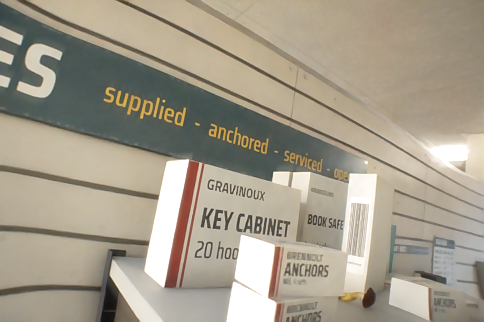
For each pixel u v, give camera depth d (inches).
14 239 18.13
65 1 20.45
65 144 20.24
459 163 117.93
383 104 77.86
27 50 18.66
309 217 24.79
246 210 19.33
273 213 20.84
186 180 16.68
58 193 19.82
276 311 9.99
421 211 54.46
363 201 21.74
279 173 27.86
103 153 21.79
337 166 37.93
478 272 70.46
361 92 73.65
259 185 20.12
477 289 68.98
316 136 36.35
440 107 72.10
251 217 19.57
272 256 10.66
